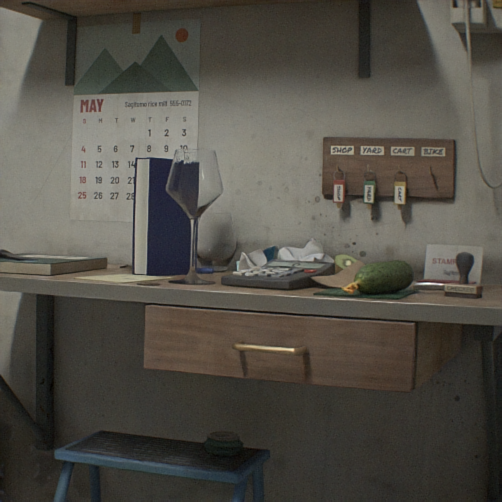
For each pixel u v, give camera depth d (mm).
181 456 1746
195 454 1759
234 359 1460
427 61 1783
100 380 2092
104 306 2084
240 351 1455
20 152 2168
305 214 1893
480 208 1748
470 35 1746
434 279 1642
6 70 2182
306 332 1412
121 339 2068
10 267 1706
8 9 2006
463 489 1766
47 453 2156
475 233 1753
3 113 2186
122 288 1538
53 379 2138
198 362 1484
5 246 2189
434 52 1777
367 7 1822
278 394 1923
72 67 2099
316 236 1885
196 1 1911
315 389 1890
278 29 1907
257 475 1769
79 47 2098
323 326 1401
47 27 2134
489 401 1475
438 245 1667
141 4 1953
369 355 1372
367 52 1825
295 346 1419
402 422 1817
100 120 2078
